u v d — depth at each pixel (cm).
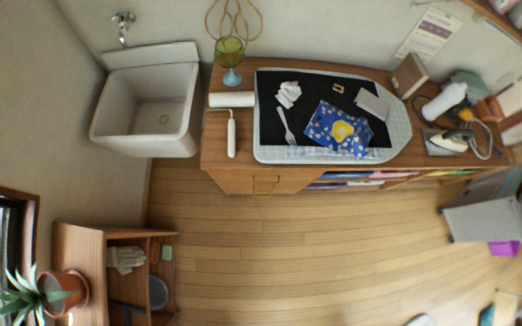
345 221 138.4
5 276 29.3
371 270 127.9
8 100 32.5
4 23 23.8
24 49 34.4
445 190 151.2
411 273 127.5
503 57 60.7
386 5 55.4
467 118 80.6
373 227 138.0
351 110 74.7
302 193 142.9
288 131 69.3
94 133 70.2
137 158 121.1
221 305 115.3
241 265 125.1
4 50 27.0
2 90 29.7
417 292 122.4
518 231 68.2
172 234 119.5
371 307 118.9
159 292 106.1
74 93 62.9
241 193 130.2
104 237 53.4
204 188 139.2
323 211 139.8
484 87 72.7
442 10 50.8
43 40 41.2
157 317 94.8
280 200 140.4
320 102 73.5
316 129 69.5
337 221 138.1
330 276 125.8
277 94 74.4
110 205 90.7
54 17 42.7
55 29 45.0
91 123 76.0
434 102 73.6
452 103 65.4
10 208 37.0
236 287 120.1
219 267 123.5
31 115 42.6
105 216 85.6
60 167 57.7
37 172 46.3
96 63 73.7
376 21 62.9
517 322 99.7
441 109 71.7
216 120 73.2
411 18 58.2
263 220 135.4
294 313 116.5
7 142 33.7
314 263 128.2
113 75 79.5
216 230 131.1
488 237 95.8
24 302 24.3
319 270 126.8
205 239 128.6
